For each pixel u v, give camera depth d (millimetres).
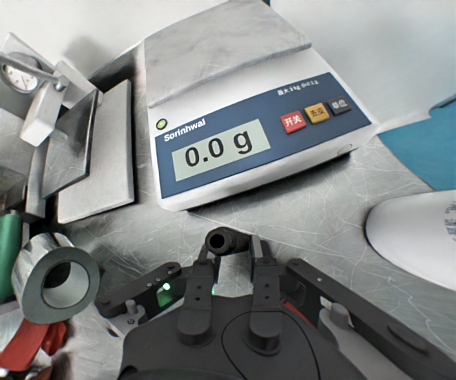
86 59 339
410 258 100
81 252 227
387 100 571
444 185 598
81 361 220
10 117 316
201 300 75
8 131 307
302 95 151
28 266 165
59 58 311
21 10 231
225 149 170
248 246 155
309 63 158
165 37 248
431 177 615
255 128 163
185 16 294
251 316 57
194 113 202
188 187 175
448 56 449
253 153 158
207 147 179
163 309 101
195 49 206
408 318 112
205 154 177
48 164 293
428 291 112
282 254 169
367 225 131
